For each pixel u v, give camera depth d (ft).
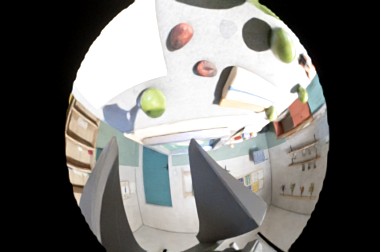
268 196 5.388
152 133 1.088
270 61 0.268
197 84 0.532
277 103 0.685
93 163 1.597
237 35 0.202
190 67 0.403
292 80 0.283
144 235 3.440
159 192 6.379
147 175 6.791
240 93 0.513
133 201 5.075
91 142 1.890
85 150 1.272
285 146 4.260
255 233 2.800
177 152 2.187
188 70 0.421
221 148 7.011
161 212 5.578
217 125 1.120
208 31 0.209
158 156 7.274
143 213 5.397
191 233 4.925
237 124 1.150
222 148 7.008
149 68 0.314
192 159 0.227
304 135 2.009
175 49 0.266
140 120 0.806
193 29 0.198
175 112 0.809
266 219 3.492
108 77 0.207
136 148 7.210
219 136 1.174
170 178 6.462
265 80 0.402
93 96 0.203
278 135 4.248
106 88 0.256
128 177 5.397
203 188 0.188
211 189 0.165
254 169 6.354
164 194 6.339
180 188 6.233
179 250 2.817
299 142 2.583
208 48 0.298
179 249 2.921
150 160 7.180
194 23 0.168
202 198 0.191
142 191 6.070
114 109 0.503
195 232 5.009
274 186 5.206
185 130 1.154
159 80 0.443
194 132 1.174
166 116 0.846
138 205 5.555
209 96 0.658
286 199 3.013
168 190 6.407
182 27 0.164
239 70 0.360
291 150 3.492
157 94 0.429
